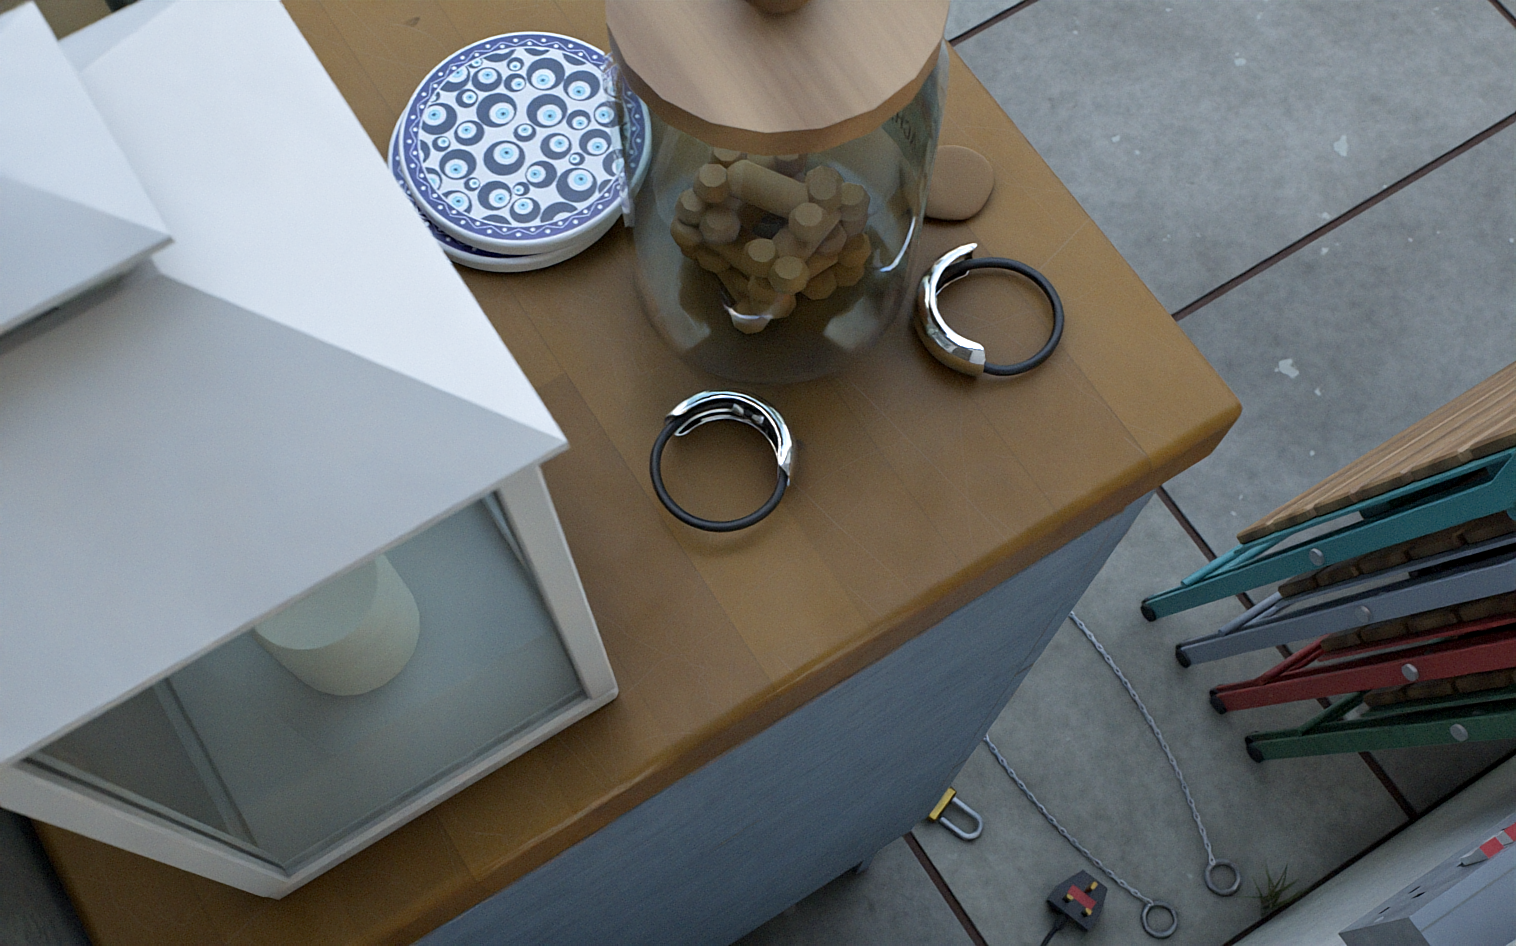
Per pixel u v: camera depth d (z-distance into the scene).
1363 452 1.451
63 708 0.259
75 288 0.229
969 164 0.518
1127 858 1.338
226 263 0.254
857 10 0.377
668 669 0.474
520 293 0.515
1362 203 1.538
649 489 0.493
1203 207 1.534
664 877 0.677
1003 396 0.501
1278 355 1.483
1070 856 1.339
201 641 0.264
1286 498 1.438
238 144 0.273
